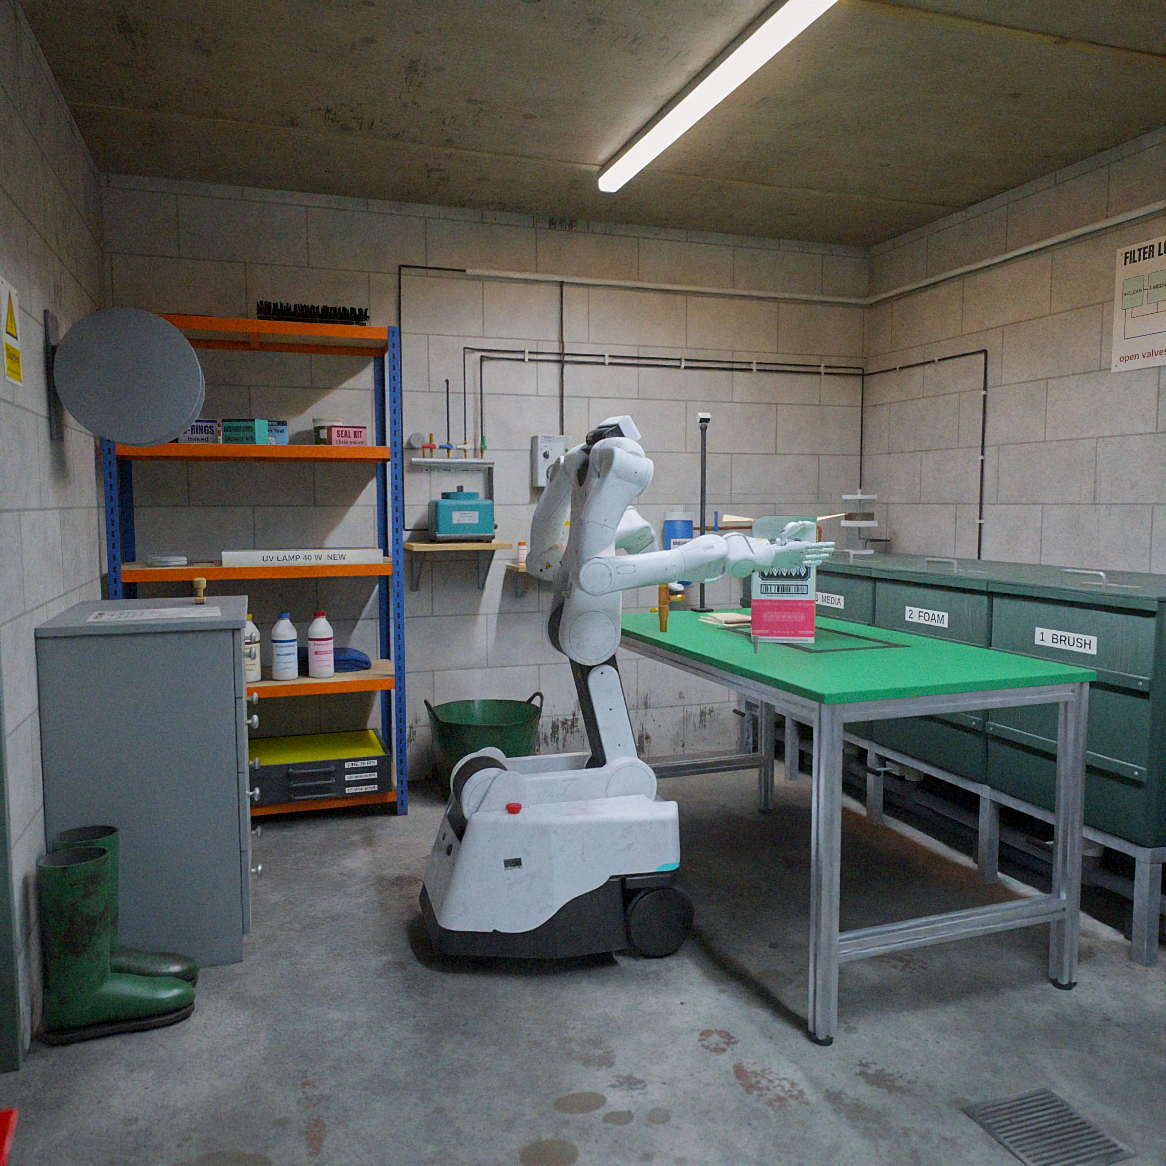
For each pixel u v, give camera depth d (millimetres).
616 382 4038
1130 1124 1745
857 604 3383
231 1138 1711
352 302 3666
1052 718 2567
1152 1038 2021
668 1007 2146
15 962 1910
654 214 3866
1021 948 2425
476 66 2547
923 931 2057
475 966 2337
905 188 3556
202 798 2305
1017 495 3582
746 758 3412
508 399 3893
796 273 4273
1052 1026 2067
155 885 2286
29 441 2169
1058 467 3396
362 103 2782
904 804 3488
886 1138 1706
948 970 2312
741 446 4253
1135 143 3068
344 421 3691
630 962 2354
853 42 2421
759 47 2311
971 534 3817
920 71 2586
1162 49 2469
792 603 2576
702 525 3285
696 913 2632
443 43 2419
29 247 2234
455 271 3783
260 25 2326
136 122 2920
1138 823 2325
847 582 3436
